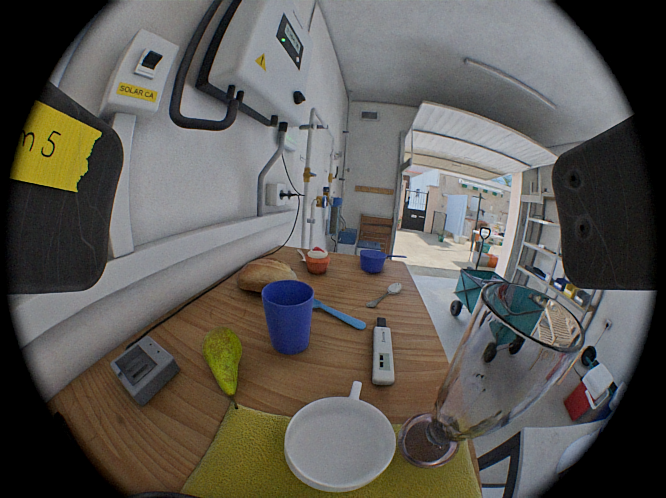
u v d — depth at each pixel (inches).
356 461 3.72
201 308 12.33
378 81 60.23
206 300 13.51
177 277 12.04
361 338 11.64
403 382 7.94
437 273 113.59
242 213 20.58
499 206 240.71
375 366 8.66
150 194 8.71
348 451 4.19
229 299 14.37
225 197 17.16
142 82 3.71
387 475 3.02
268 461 3.47
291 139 27.18
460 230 202.43
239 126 16.44
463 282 61.30
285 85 13.99
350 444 4.52
